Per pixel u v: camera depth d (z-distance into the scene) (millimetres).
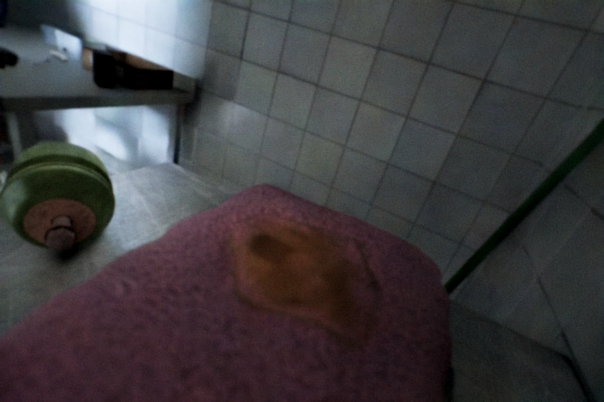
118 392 92
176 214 372
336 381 107
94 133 1562
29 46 1157
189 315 115
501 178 902
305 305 126
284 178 1195
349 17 934
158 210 369
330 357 115
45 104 782
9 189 239
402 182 1021
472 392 265
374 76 956
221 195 441
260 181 1244
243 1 1049
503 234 664
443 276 1061
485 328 343
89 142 1601
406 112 951
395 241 192
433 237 1034
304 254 164
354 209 1118
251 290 136
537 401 276
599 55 745
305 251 166
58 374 93
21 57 1008
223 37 1119
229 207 184
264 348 111
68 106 830
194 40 1170
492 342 327
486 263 914
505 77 827
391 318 141
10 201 237
